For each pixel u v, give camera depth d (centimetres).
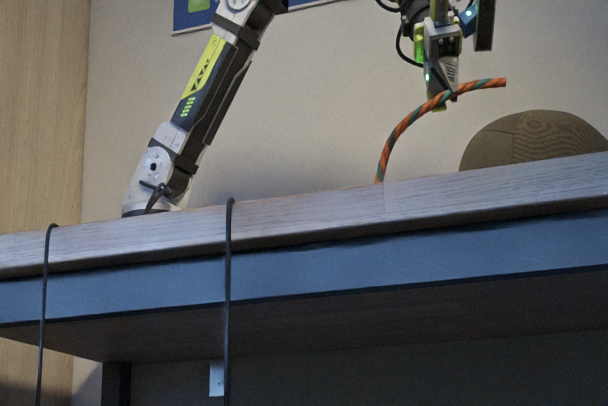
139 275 117.1
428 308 143.3
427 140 179.2
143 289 116.5
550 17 175.5
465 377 167.1
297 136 189.5
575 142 110.6
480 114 176.5
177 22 205.3
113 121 206.9
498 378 164.9
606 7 172.0
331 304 140.3
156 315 146.9
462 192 100.5
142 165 151.0
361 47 188.6
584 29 172.7
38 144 193.6
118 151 204.7
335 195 105.8
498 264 101.0
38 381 111.8
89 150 207.6
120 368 185.8
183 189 153.2
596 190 95.4
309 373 177.9
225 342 103.9
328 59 190.7
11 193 184.5
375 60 186.8
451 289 131.9
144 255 114.6
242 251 112.6
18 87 189.6
